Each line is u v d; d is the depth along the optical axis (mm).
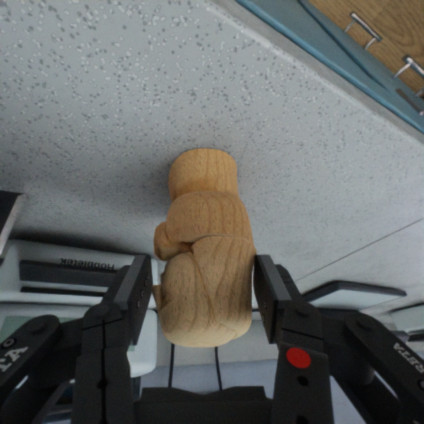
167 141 148
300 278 375
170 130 142
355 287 400
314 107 139
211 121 140
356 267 357
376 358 71
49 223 202
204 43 108
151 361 202
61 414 349
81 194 178
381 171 190
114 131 139
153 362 203
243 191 193
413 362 69
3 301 182
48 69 110
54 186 169
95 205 189
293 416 52
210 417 57
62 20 97
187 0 96
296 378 59
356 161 178
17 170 154
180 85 122
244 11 121
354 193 210
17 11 94
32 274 181
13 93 117
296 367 62
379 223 257
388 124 155
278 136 153
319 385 58
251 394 63
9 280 186
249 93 129
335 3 856
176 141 149
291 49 127
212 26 103
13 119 127
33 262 173
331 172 185
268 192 197
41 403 77
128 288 100
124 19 99
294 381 59
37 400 78
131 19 99
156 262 256
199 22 102
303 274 358
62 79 114
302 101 136
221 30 105
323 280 390
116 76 116
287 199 207
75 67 111
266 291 106
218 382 452
